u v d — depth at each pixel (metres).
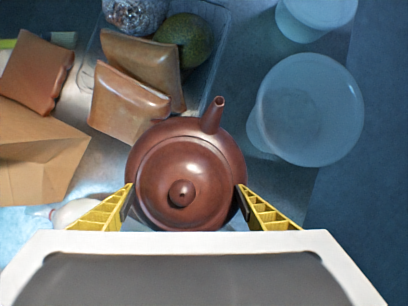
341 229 1.292
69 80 0.371
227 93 0.376
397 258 1.301
